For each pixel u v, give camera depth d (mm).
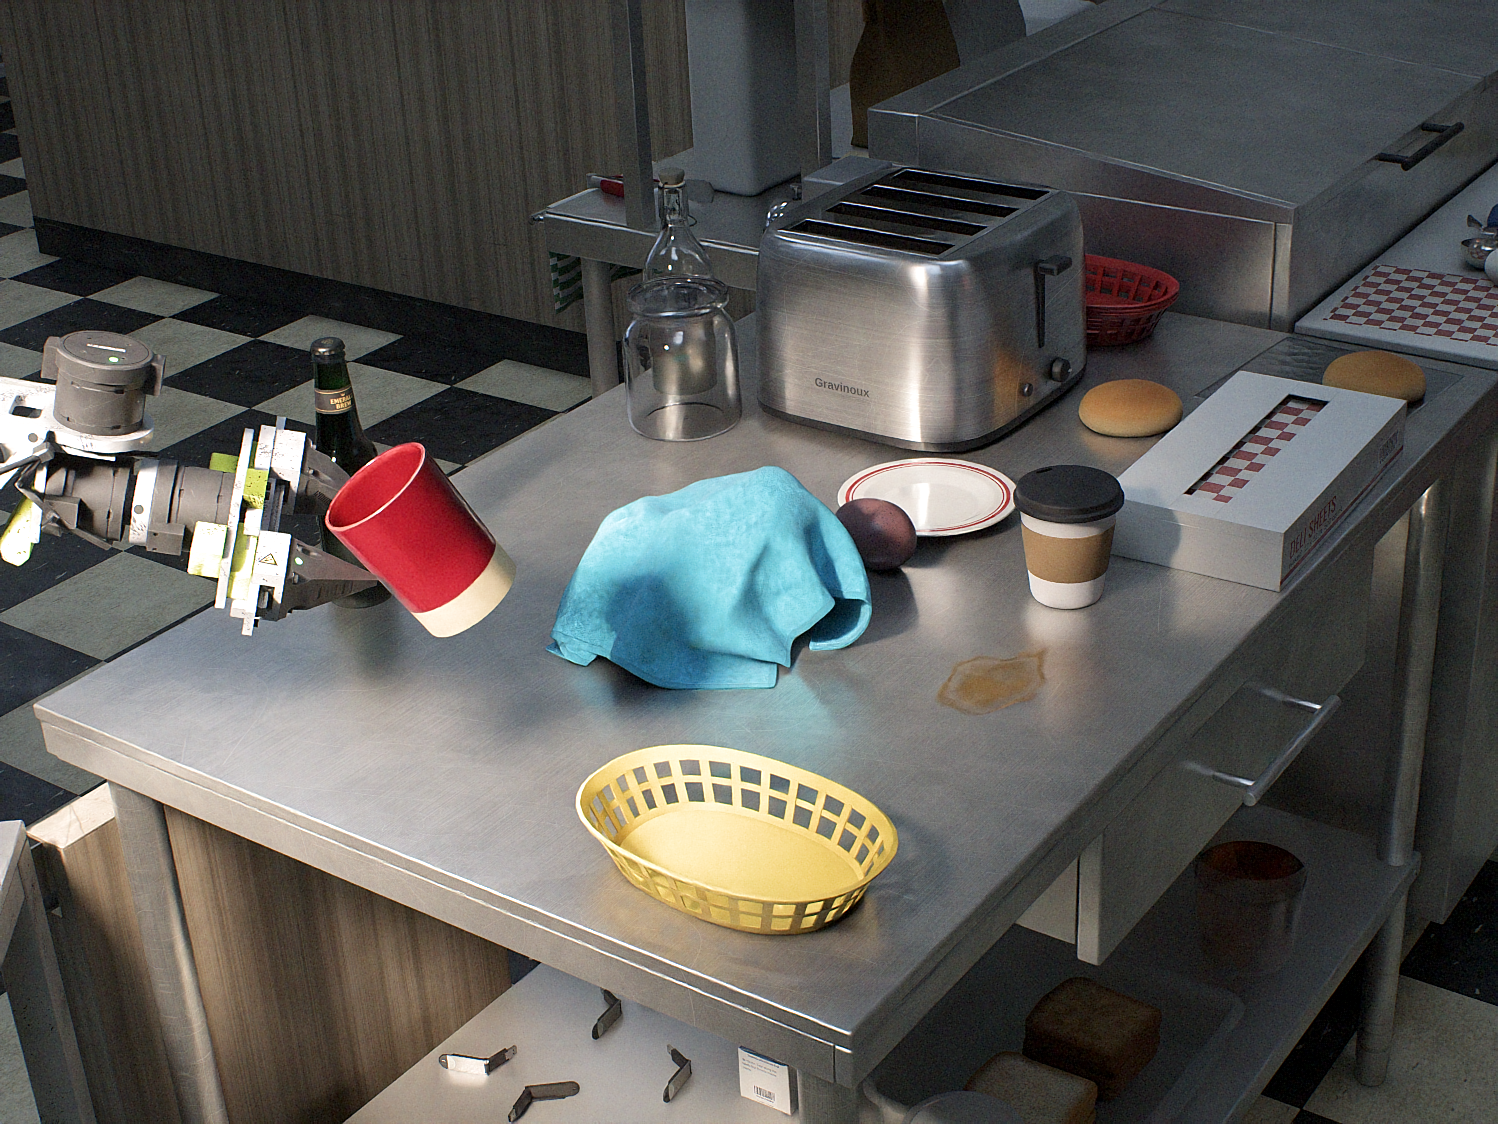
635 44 2665
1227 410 2024
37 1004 1814
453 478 2105
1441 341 2299
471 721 1696
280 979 2079
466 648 1801
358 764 1647
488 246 4762
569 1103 2168
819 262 2079
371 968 2187
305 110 4925
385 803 1597
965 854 1504
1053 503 1760
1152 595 1826
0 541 1440
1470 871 2603
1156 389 2139
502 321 4828
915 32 2979
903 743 1637
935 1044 2222
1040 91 2618
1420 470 2052
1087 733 1637
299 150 4989
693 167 2987
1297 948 2332
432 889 1532
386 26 4677
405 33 4652
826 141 2566
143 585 3955
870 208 2175
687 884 1421
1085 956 1671
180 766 1660
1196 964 2316
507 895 1487
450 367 4841
